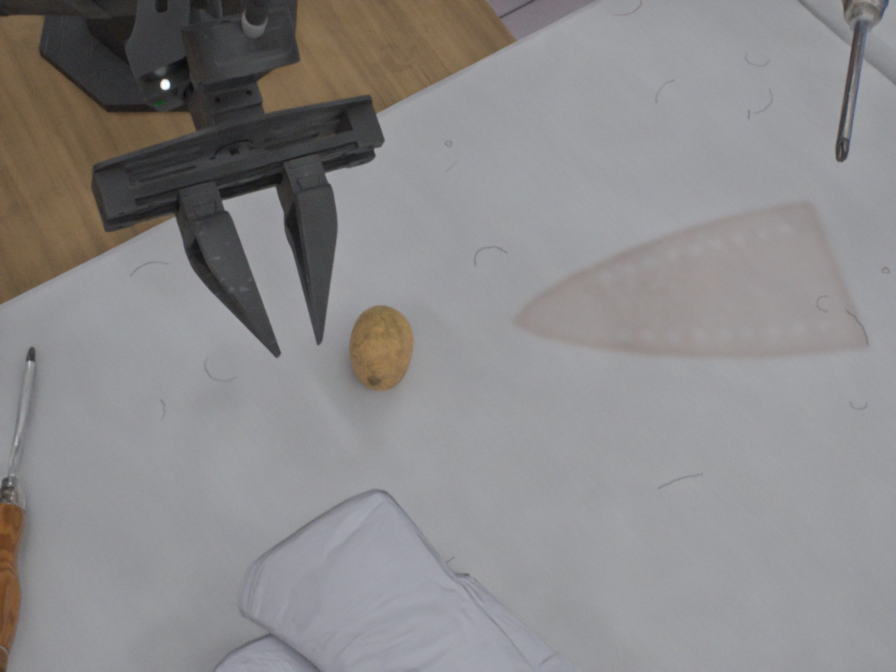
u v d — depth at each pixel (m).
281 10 0.721
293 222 0.838
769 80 1.124
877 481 0.939
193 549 0.921
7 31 1.283
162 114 1.229
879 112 1.105
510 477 0.943
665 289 1.021
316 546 0.817
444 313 1.014
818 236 1.043
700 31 1.152
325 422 0.968
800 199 1.061
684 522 0.926
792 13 1.160
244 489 0.942
